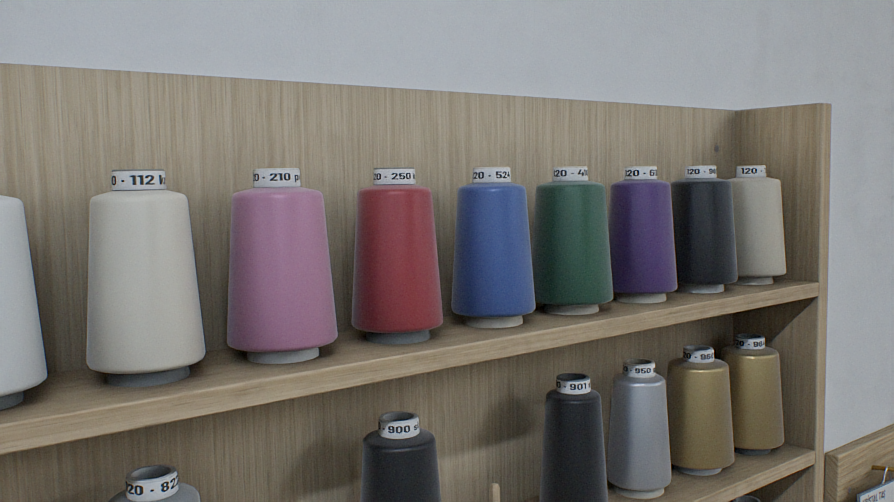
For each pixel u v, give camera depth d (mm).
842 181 989
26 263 386
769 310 817
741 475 725
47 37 448
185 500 437
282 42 533
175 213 421
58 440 370
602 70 720
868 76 1014
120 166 469
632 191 655
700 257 702
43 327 449
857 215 1016
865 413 1060
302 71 543
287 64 536
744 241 753
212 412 414
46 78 443
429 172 603
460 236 568
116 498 439
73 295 457
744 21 846
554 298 606
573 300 601
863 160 1018
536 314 619
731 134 831
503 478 665
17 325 375
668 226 661
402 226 506
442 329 564
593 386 725
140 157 476
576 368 711
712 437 714
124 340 408
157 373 422
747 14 849
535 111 664
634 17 742
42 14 446
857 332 1033
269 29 527
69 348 458
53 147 447
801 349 792
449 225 617
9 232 375
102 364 411
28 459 448
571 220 601
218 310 510
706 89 813
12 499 444
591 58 710
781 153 796
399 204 505
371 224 509
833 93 964
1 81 430
